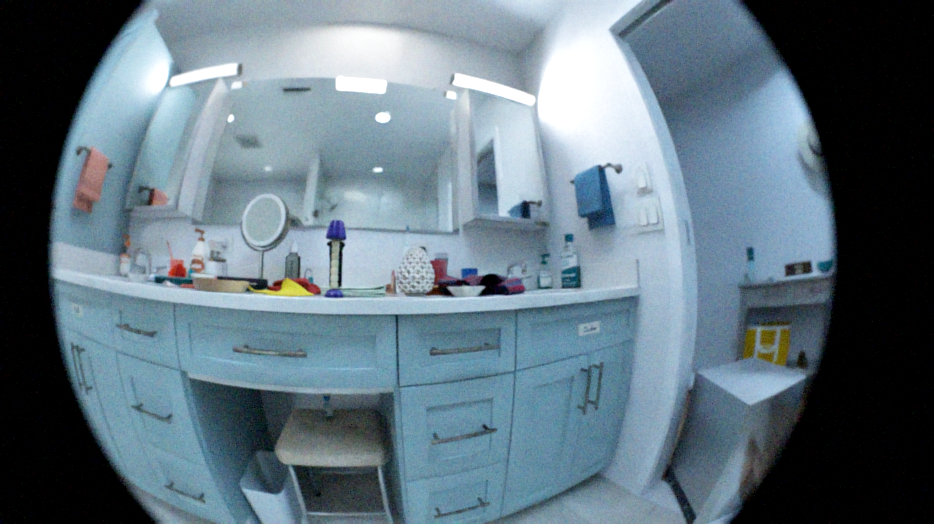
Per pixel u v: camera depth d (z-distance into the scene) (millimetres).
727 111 1044
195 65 819
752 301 867
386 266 1085
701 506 229
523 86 1470
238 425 576
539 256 1324
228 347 428
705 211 1459
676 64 1167
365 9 1083
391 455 674
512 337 625
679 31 841
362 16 1136
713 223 1388
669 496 431
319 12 1030
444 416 557
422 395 542
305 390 483
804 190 472
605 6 711
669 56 1124
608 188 899
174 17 511
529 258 1302
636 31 691
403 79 1212
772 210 813
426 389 547
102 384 220
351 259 1044
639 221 799
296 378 465
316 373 480
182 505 234
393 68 1203
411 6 1100
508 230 1282
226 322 430
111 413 210
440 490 516
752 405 254
